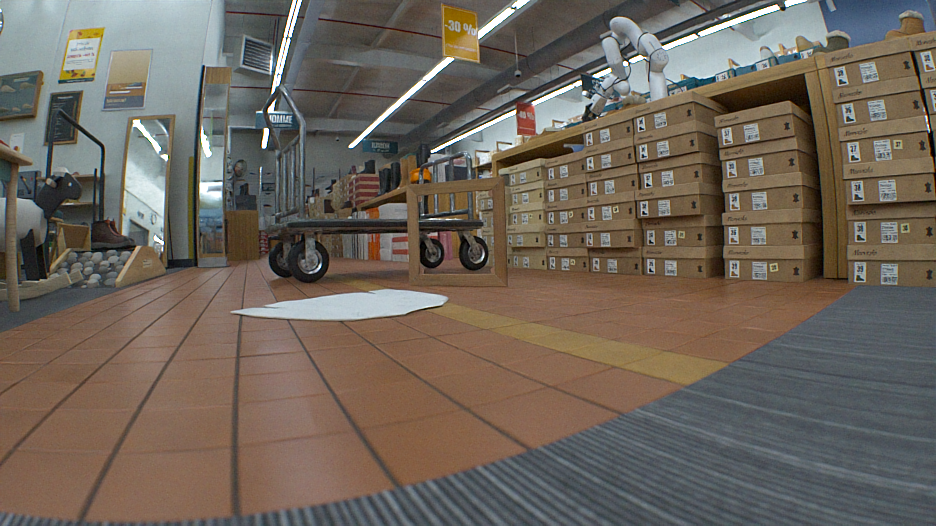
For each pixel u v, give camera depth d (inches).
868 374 12.62
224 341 27.06
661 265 64.87
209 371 19.89
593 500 9.01
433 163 105.36
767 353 18.64
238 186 522.39
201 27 157.24
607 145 73.36
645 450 11.19
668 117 61.16
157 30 147.36
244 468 10.56
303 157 72.10
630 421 13.42
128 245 83.93
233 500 8.94
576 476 10.27
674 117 60.15
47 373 15.71
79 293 54.11
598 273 76.26
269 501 9.04
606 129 73.70
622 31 79.09
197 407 14.96
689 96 57.08
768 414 11.85
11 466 6.96
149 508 7.62
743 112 49.80
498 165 118.92
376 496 9.68
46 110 123.80
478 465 11.40
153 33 146.58
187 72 155.76
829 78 41.12
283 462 11.20
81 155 134.11
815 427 9.99
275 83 297.30
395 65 321.57
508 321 33.87
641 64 339.45
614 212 72.33
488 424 14.45
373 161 259.21
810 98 44.38
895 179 30.60
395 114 493.18
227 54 260.75
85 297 49.20
